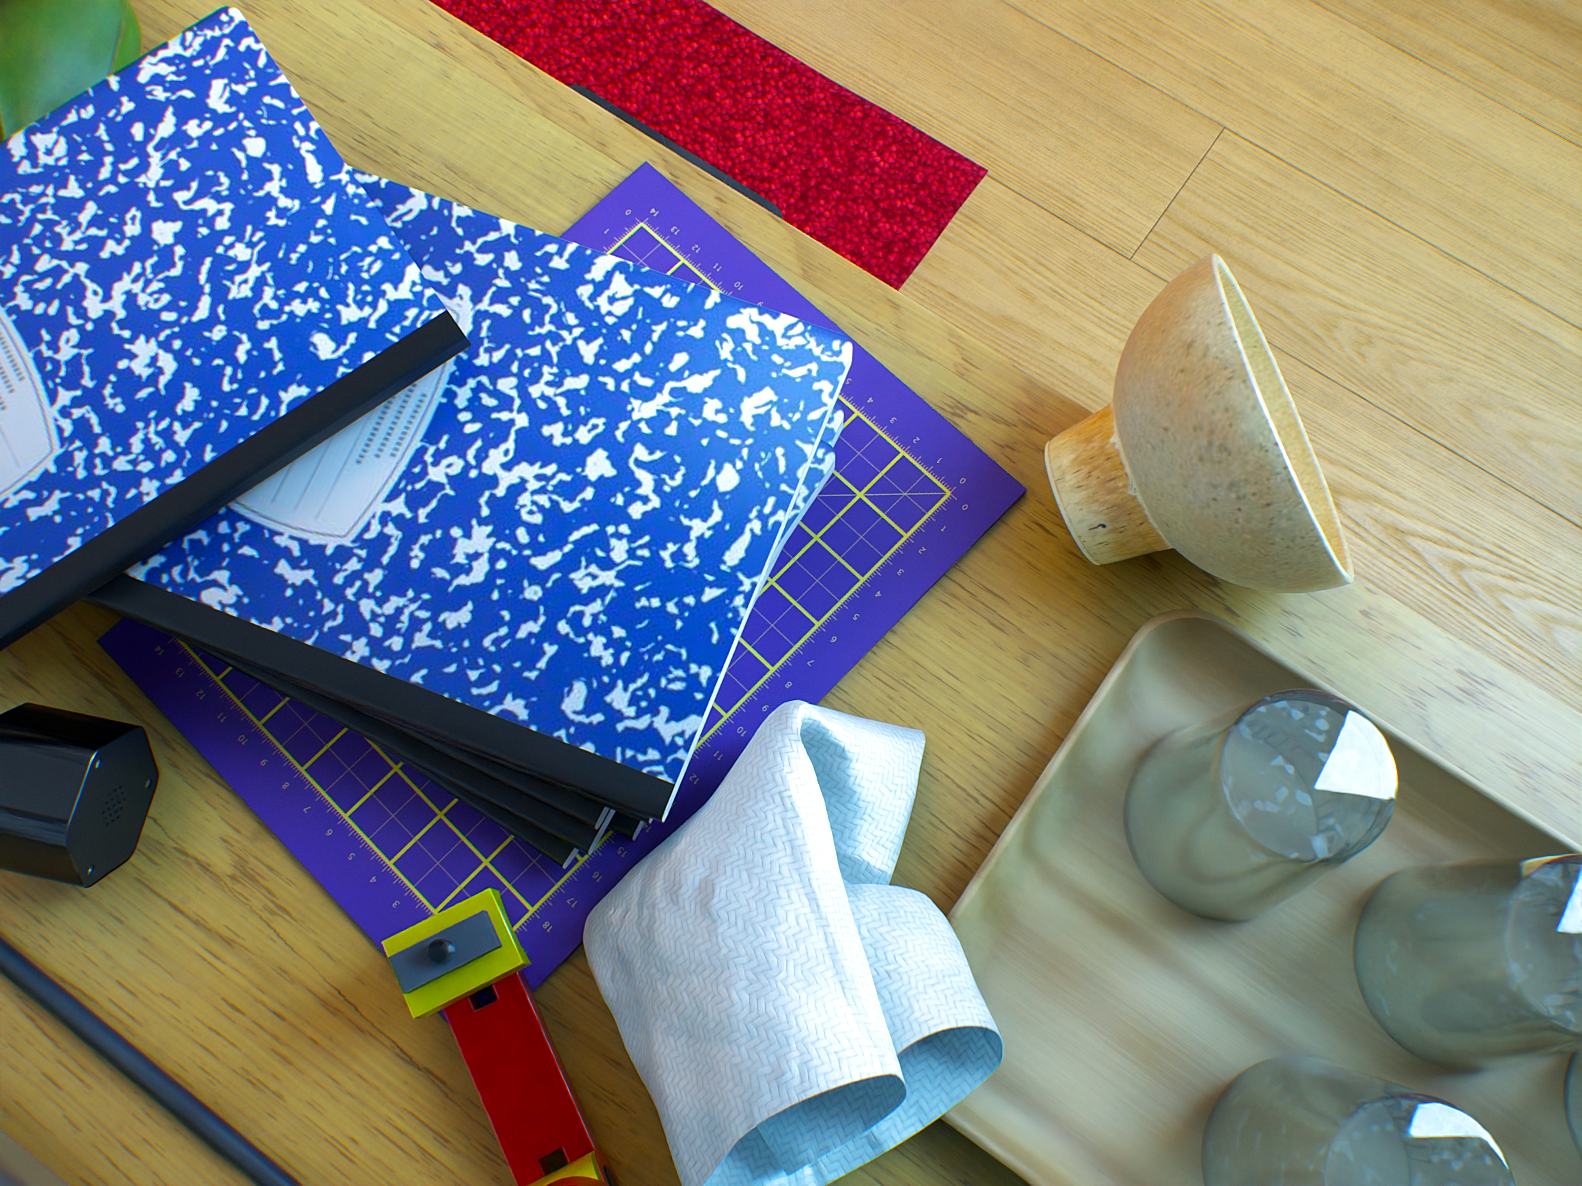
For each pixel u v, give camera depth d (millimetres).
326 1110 526
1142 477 520
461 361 544
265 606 516
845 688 571
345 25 665
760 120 1690
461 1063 530
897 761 535
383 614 515
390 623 514
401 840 551
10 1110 527
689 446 533
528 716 503
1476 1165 512
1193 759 556
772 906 459
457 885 546
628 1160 520
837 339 545
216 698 568
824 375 541
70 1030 535
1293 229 1647
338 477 531
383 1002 537
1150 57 1717
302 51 661
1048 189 1665
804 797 483
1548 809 554
